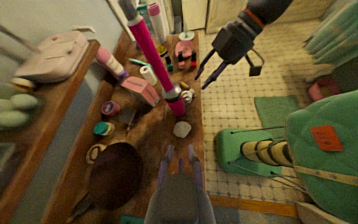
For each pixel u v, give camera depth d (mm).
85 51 243
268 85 1223
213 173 974
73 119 314
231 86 1302
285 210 797
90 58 249
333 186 226
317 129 254
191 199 75
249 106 1164
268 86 1219
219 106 1225
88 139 344
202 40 1736
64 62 203
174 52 485
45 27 256
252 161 811
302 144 295
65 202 281
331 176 225
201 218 83
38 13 244
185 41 472
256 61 1386
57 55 205
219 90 1309
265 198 845
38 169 242
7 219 137
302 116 303
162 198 76
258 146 635
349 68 831
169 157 177
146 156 319
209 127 1149
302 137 297
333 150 230
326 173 236
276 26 1573
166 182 89
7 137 178
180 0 1704
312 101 1072
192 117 343
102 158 303
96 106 374
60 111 192
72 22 313
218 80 1371
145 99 327
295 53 1331
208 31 1730
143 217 261
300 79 1186
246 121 1106
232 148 871
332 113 234
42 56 215
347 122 210
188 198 76
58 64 194
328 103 249
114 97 438
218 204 878
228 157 850
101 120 393
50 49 221
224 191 908
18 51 216
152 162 309
